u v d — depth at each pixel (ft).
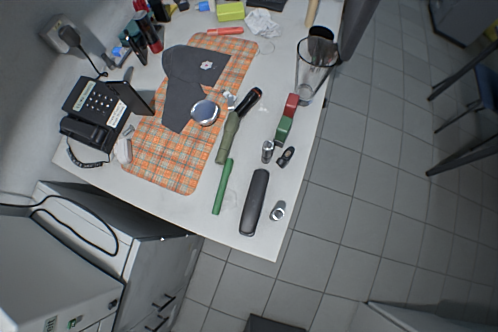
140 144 1.715
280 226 1.529
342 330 3.336
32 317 0.596
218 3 2.145
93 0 1.475
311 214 3.905
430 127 4.252
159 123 1.754
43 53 1.274
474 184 3.862
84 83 1.641
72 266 1.191
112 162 1.696
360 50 4.832
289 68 1.853
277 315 3.481
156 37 1.794
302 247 3.768
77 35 1.335
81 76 1.668
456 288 3.326
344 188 3.994
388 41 4.934
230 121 1.618
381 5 5.378
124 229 1.593
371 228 3.784
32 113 1.385
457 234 3.620
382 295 3.452
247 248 1.500
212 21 2.058
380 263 3.610
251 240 1.512
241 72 1.848
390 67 4.691
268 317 3.478
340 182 4.025
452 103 4.412
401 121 4.304
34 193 1.594
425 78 4.609
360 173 4.052
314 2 1.657
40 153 1.589
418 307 3.318
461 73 3.228
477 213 3.690
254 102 1.699
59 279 0.967
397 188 3.944
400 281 3.490
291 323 3.430
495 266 3.335
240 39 1.957
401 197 3.896
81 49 1.453
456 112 4.344
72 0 1.283
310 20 1.879
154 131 1.738
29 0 0.960
